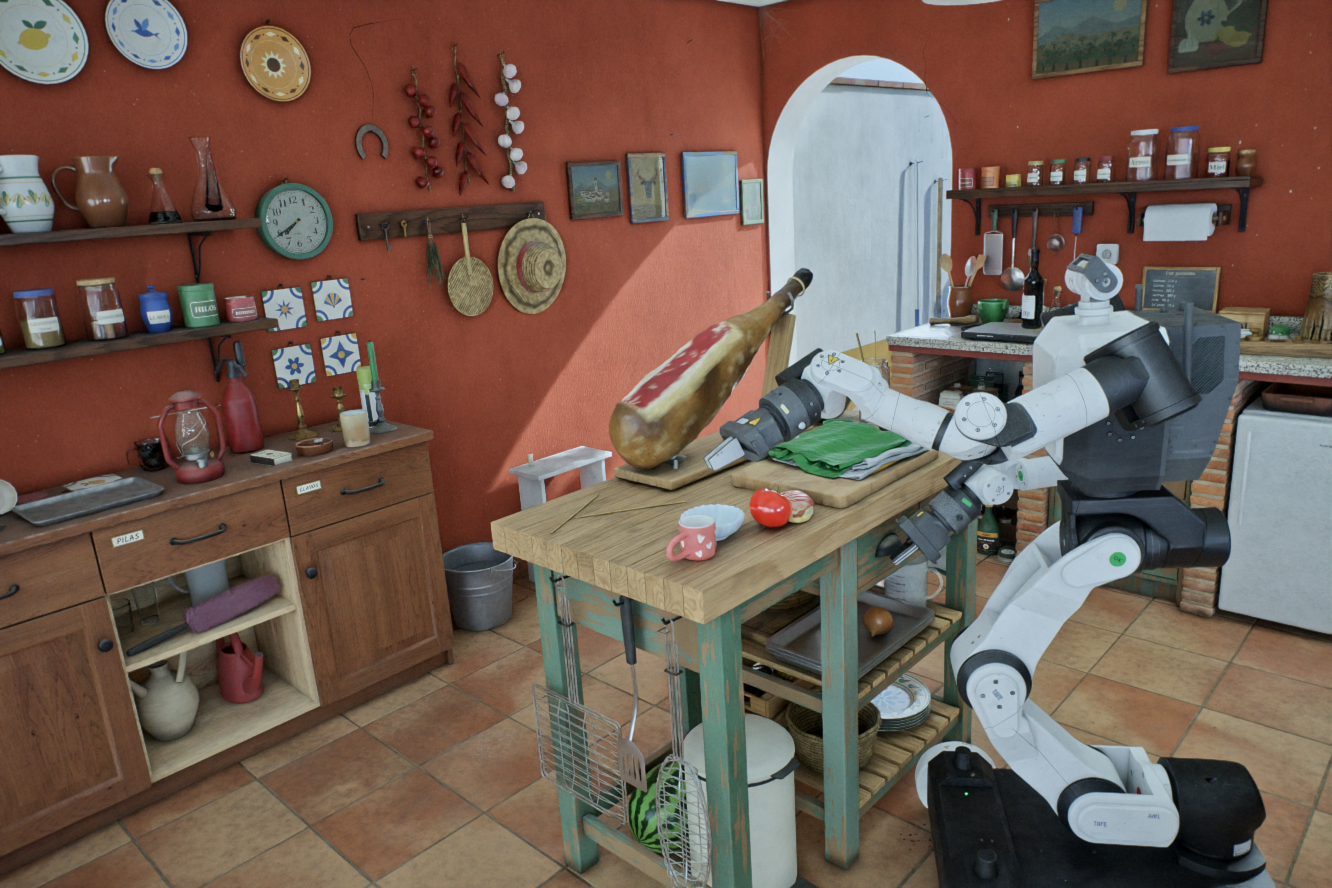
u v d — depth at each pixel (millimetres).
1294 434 2898
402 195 3271
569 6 3692
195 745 2653
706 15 4275
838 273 5379
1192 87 3374
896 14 4070
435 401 3489
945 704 2534
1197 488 3128
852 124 5273
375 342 3273
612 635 1888
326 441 2835
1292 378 2861
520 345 3747
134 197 2653
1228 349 1560
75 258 2567
